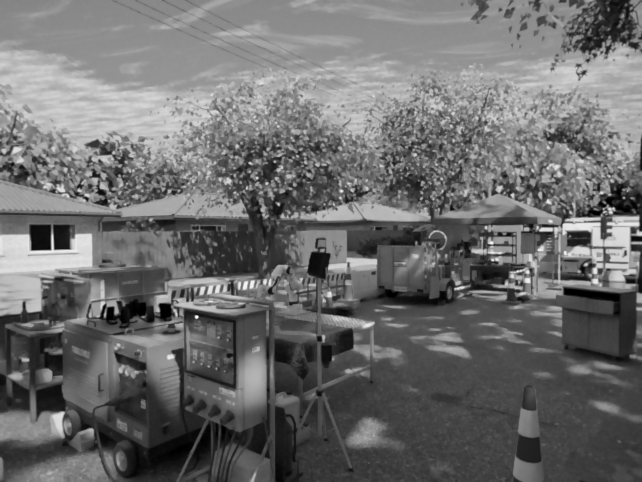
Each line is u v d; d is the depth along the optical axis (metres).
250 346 2.719
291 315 5.670
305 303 9.688
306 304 9.714
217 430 3.874
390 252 10.897
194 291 8.076
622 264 14.737
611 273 10.231
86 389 3.727
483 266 13.183
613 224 14.975
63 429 3.912
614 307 6.024
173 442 3.348
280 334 4.650
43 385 4.296
